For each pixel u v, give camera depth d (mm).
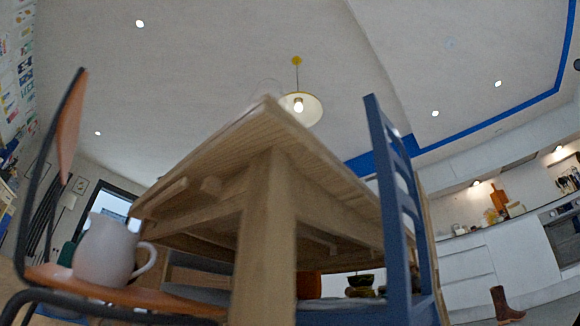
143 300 259
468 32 1230
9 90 1453
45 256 325
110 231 337
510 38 1164
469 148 2258
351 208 533
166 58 1887
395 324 241
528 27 1035
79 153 3369
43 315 724
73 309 156
